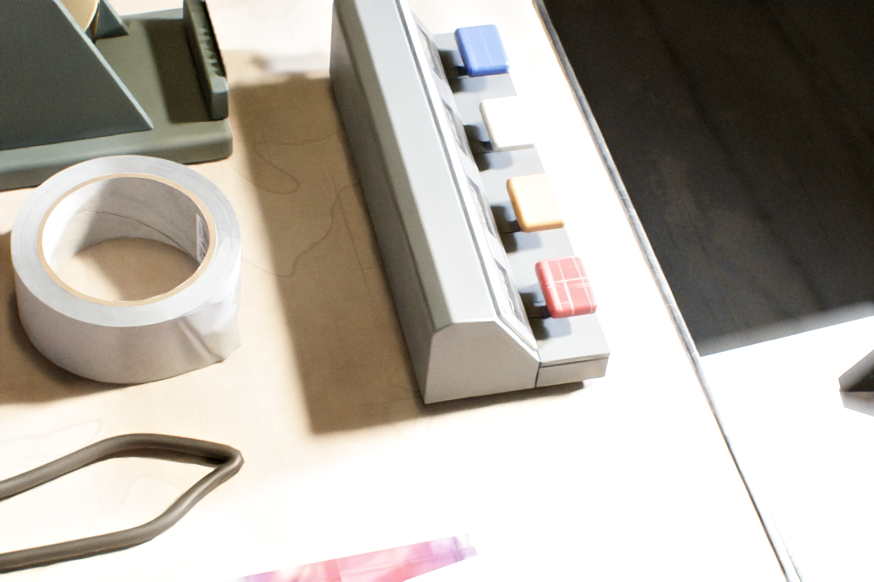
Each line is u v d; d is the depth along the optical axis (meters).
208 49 1.088
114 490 0.953
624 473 0.981
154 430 0.977
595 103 2.448
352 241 1.062
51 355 0.993
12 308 1.017
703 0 2.581
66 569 0.924
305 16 1.168
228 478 0.958
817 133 2.444
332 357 1.013
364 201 1.081
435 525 0.954
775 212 2.356
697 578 0.946
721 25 2.553
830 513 1.035
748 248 2.317
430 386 0.981
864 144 2.438
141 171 1.022
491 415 0.997
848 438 1.066
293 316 1.027
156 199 1.029
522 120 1.065
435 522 0.955
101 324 0.958
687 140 2.420
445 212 0.992
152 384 0.994
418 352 0.987
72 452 0.955
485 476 0.974
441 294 0.959
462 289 0.961
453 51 1.121
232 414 0.986
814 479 1.048
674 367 1.025
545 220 1.022
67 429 0.973
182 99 1.094
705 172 2.389
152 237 1.051
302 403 0.993
